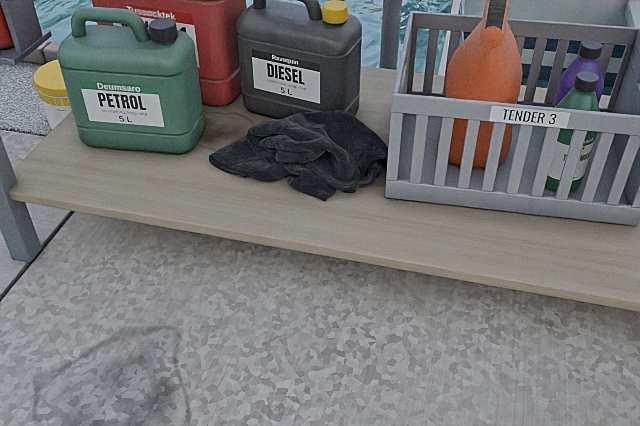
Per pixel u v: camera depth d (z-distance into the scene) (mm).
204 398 1037
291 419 1009
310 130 1218
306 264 1255
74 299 1190
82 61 1135
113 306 1178
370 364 1084
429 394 1041
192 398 1037
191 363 1086
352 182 1155
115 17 1125
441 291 1203
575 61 1139
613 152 1233
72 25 1148
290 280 1224
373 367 1080
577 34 1204
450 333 1131
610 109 1284
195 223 1100
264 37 1218
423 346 1111
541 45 1230
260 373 1071
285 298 1191
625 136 1180
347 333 1132
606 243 1062
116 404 1029
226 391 1046
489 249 1052
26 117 1634
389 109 1359
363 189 1165
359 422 1005
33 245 1258
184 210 1124
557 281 1001
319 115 1255
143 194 1156
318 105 1258
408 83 1327
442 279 1225
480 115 1010
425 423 1004
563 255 1042
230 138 1283
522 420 1007
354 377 1065
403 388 1050
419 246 1058
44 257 1270
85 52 1130
